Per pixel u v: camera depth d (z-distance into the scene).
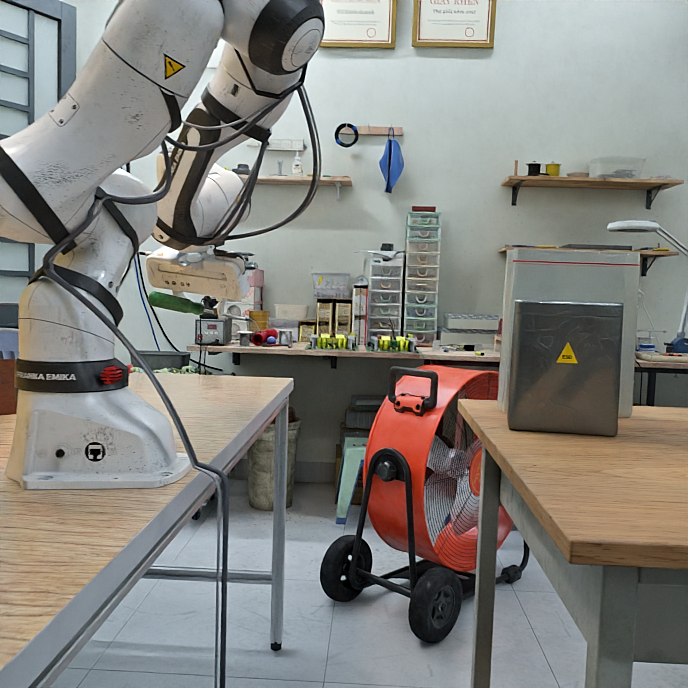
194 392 1.517
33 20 3.042
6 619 0.463
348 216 3.399
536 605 2.172
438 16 3.282
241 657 1.806
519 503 0.993
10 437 1.013
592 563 0.511
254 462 3.014
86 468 0.789
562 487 0.652
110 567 0.570
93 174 0.751
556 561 0.790
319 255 3.420
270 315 3.452
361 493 3.146
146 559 0.699
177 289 1.285
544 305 0.906
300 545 2.623
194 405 1.346
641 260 3.355
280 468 1.815
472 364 2.804
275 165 3.396
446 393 2.044
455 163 3.359
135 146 0.762
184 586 2.227
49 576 0.534
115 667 1.739
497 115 3.333
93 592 0.536
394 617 2.060
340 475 3.021
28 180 0.713
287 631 1.953
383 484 2.044
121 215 0.828
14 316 3.056
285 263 3.430
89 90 0.727
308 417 3.482
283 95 0.908
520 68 3.312
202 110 0.934
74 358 0.794
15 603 0.487
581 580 0.696
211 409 1.307
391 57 3.334
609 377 0.902
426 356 2.719
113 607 0.606
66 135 0.733
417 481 1.956
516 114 3.329
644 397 3.403
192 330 3.475
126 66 0.712
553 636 1.975
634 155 3.320
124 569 0.603
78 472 0.788
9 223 0.726
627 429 0.965
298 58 0.780
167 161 0.855
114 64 0.714
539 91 3.317
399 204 3.385
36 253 3.147
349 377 3.458
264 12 0.738
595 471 0.718
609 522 0.553
